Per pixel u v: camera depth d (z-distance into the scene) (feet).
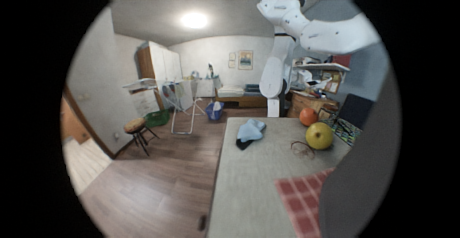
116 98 2.801
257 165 0.568
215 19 4.762
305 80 1.637
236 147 0.732
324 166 0.466
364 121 1.345
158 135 4.593
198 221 0.365
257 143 0.765
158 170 2.635
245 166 0.567
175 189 2.143
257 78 10.467
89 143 2.993
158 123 5.933
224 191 0.421
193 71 9.292
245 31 6.888
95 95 1.744
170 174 2.579
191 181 2.459
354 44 0.251
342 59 1.693
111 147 2.524
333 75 2.561
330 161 0.487
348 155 0.237
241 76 10.465
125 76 4.385
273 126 1.003
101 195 1.122
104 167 2.019
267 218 0.284
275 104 1.850
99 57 1.515
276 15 0.610
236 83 10.969
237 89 8.122
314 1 1.783
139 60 5.174
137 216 1.168
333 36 0.335
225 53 9.047
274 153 0.651
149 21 3.114
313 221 0.216
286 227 0.231
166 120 5.909
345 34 0.261
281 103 1.823
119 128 3.053
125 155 2.928
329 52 0.435
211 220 0.286
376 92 1.009
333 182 0.253
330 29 0.322
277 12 0.581
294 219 0.251
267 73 1.561
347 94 2.071
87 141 3.114
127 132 2.484
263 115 6.763
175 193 2.033
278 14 0.589
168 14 3.161
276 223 0.257
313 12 2.272
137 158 2.932
